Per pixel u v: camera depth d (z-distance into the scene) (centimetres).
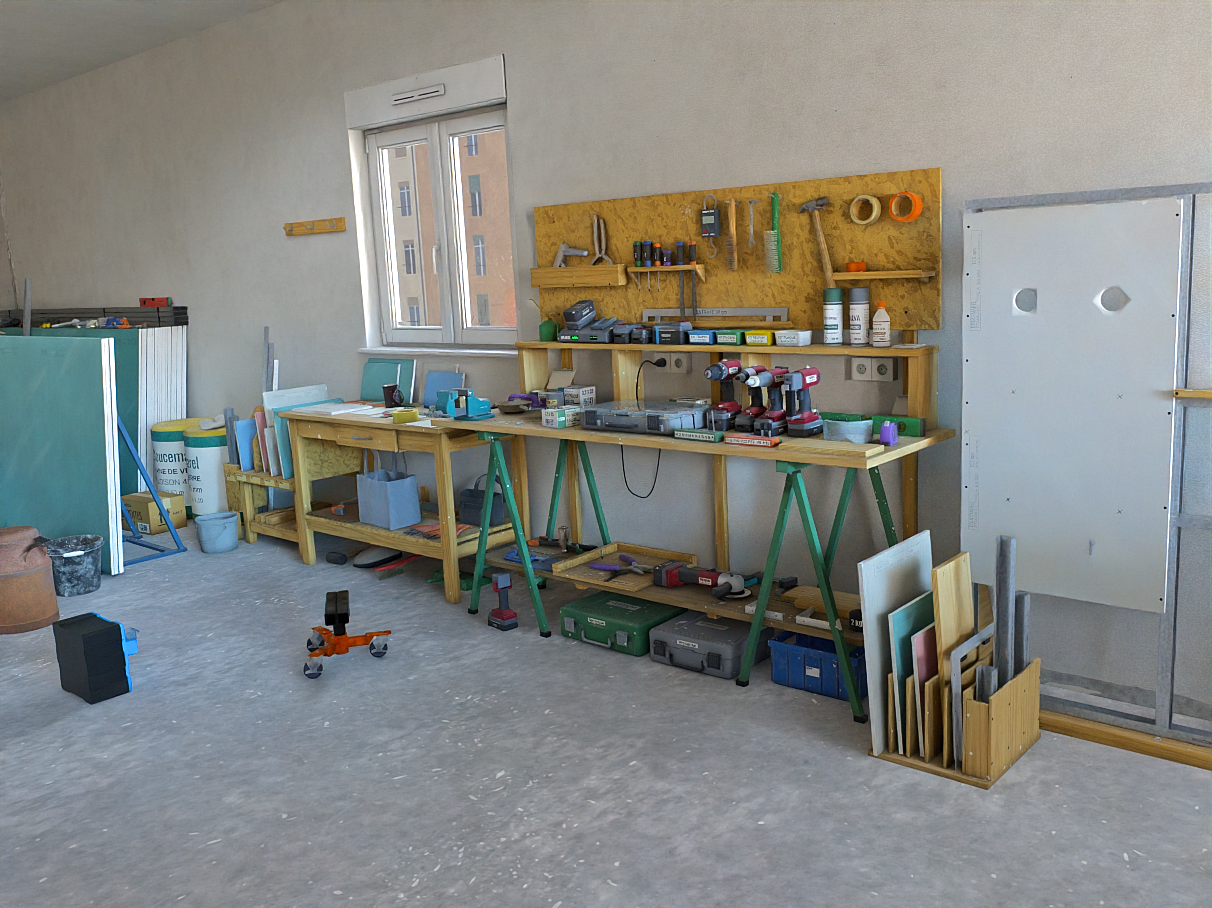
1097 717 320.4
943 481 372.1
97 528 554.7
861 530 396.7
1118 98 315.5
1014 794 290.0
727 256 403.0
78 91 753.6
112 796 314.9
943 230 357.3
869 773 305.9
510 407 446.5
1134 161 315.5
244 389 670.5
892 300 368.4
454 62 498.2
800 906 245.5
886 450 328.8
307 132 582.7
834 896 248.6
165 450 664.9
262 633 452.6
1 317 889.2
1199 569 322.1
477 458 533.7
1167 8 303.2
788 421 361.2
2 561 464.7
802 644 386.9
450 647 424.7
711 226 407.7
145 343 687.6
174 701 384.0
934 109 352.5
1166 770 298.5
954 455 367.8
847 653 339.7
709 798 296.5
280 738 348.9
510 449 516.5
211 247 668.7
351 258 575.1
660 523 461.2
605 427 392.1
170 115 675.5
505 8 471.4
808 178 387.2
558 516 502.2
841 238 377.3
